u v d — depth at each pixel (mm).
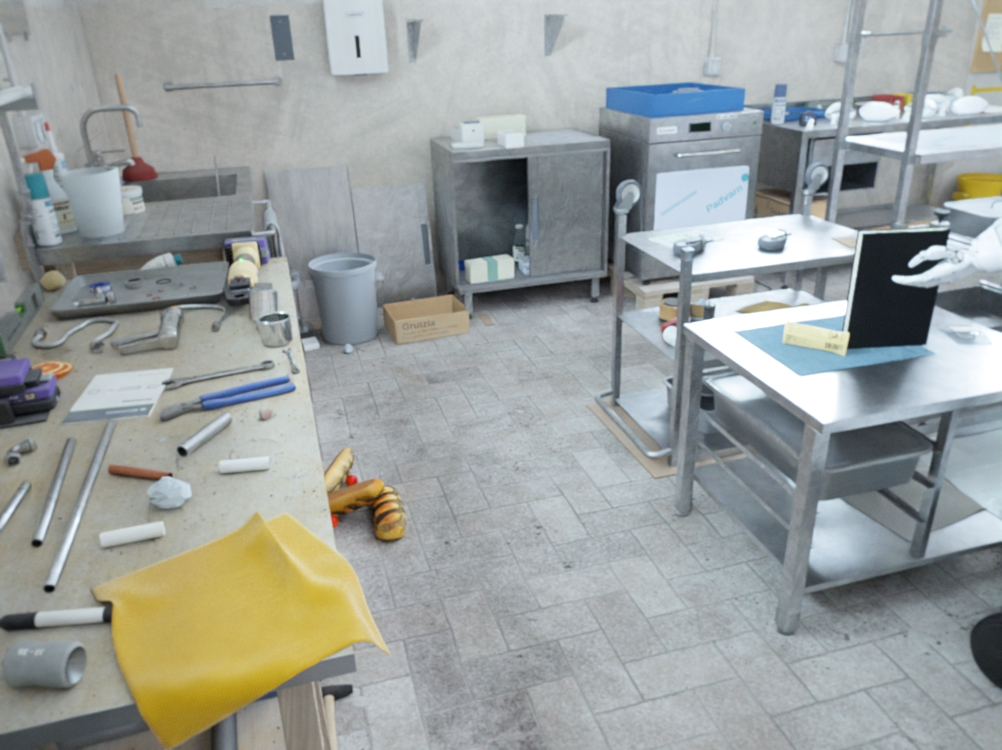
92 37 3571
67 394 1515
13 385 1391
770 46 4489
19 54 2513
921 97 2571
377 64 3836
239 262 2046
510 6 4017
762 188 4834
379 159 4132
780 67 4556
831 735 1703
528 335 3867
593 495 2575
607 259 4468
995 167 5265
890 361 1964
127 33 3603
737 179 3910
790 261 2508
